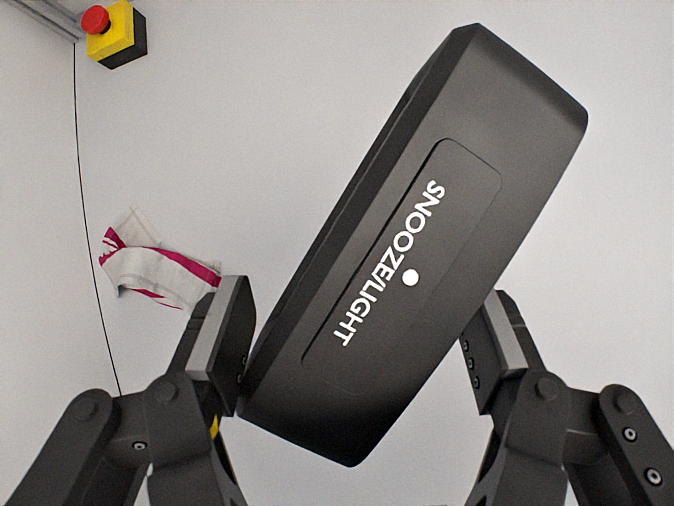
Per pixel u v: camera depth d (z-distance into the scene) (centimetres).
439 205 8.3
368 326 8.8
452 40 8.0
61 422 6.4
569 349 38.6
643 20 35.9
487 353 8.6
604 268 37.9
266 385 9.2
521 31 38.4
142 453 7.2
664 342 36.7
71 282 42.4
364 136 41.3
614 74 36.9
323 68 41.8
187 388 7.3
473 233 8.6
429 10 39.9
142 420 7.1
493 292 9.7
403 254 8.5
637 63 36.3
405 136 8.2
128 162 45.6
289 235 42.8
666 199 36.4
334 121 41.8
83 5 42.8
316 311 8.9
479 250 8.6
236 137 43.4
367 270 8.5
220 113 43.6
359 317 8.8
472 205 8.3
